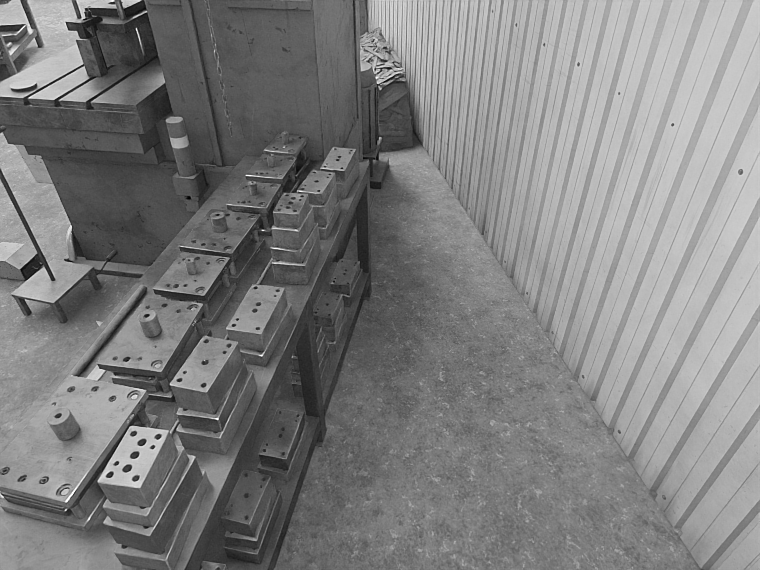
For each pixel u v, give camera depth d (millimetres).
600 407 1977
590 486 1772
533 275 2353
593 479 1791
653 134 1500
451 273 2633
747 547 1386
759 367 1270
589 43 1724
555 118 1990
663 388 1621
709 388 1434
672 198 1481
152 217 2432
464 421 1969
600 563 1585
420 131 3723
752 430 1337
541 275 2282
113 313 1445
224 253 1479
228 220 1599
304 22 1800
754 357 1277
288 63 1895
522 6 2110
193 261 1382
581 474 1805
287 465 1593
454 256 2739
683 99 1375
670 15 1377
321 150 2088
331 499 1739
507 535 1649
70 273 2437
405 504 1725
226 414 1098
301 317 1452
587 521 1682
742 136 1237
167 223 2440
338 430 1940
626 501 1732
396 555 1603
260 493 1407
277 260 1516
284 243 1478
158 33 1900
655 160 1508
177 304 1313
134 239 2533
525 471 1814
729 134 1255
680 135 1403
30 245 2818
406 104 3637
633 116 1585
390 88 3620
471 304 2459
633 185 1615
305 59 1877
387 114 3608
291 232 1450
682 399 1542
